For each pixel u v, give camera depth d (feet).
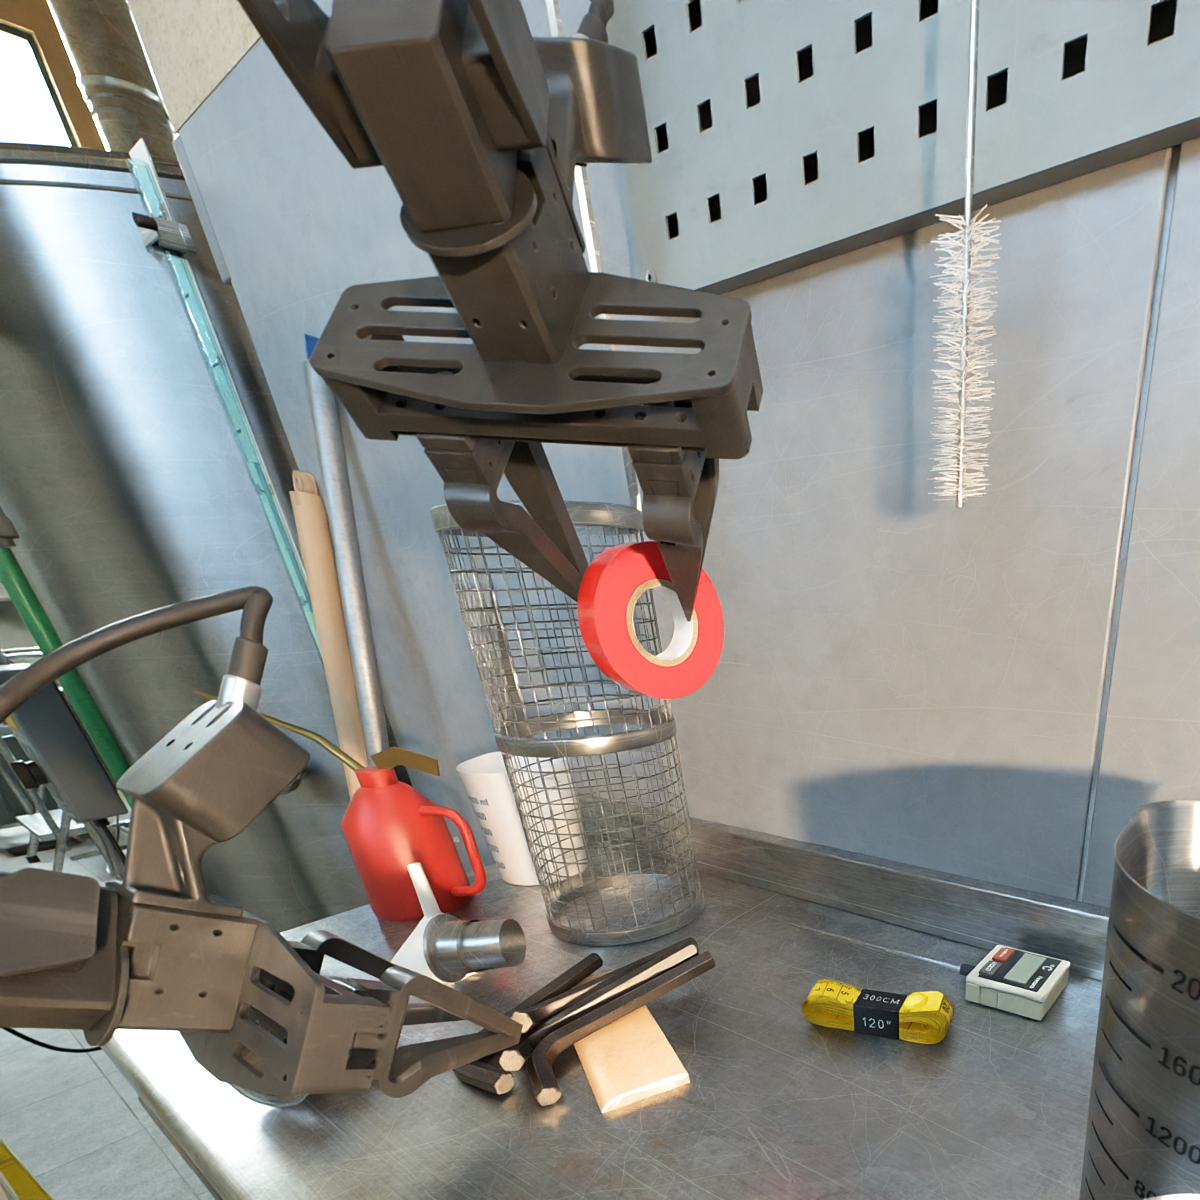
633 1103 1.286
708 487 0.965
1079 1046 1.404
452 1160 1.170
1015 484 1.337
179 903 0.825
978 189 1.133
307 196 2.102
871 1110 1.251
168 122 7.568
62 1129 5.748
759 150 1.293
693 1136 1.205
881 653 1.652
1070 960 1.645
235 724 0.808
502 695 2.524
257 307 2.481
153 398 3.111
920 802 1.767
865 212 1.238
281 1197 1.108
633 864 2.390
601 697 2.308
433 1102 1.304
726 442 0.803
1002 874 1.719
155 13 2.142
